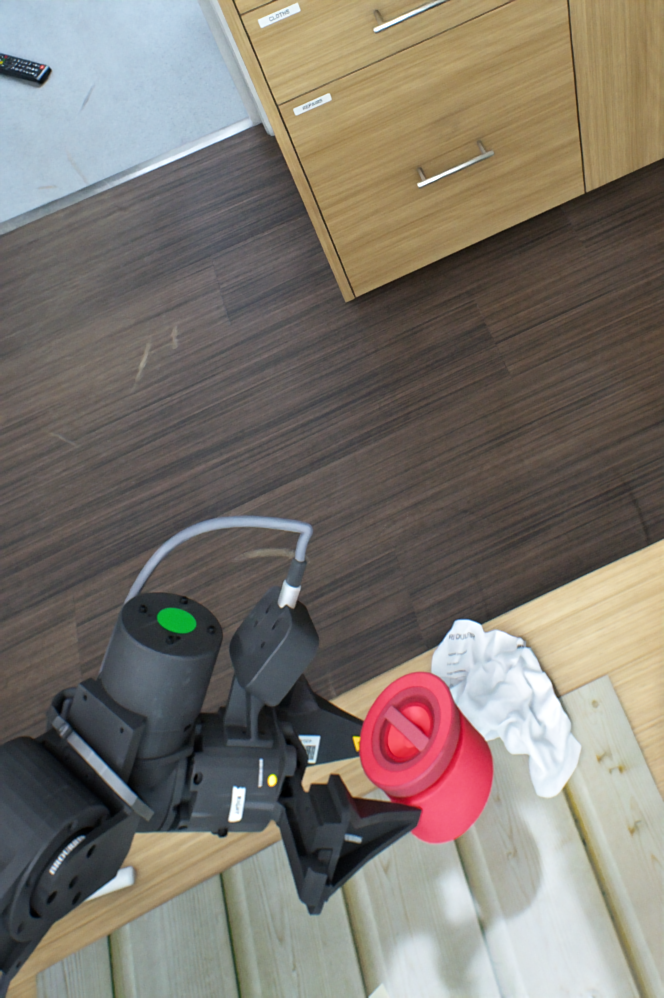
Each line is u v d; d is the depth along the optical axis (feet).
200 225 7.460
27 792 1.827
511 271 6.675
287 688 2.079
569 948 2.599
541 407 6.103
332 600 5.736
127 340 7.023
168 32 8.726
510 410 6.133
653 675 2.886
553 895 2.660
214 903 2.811
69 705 2.107
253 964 2.722
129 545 6.184
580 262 6.604
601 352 6.220
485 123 5.732
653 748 2.794
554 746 2.784
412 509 5.923
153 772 1.990
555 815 2.748
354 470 6.133
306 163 5.470
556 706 2.812
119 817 1.887
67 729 1.938
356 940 2.699
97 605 6.023
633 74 5.877
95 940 2.842
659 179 6.834
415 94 5.398
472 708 2.843
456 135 5.718
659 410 5.944
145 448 6.525
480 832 2.762
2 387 7.026
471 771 2.279
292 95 5.118
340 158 5.531
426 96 5.436
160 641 1.970
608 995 2.540
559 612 3.023
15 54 8.964
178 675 1.951
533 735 2.771
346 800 2.045
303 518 6.036
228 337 6.859
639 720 2.835
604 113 6.021
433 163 5.810
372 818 2.123
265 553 5.969
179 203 7.623
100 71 8.625
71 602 6.069
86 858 1.826
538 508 5.773
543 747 2.755
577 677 2.921
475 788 2.282
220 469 6.329
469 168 5.944
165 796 2.020
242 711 2.138
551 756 2.759
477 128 5.738
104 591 6.060
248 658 2.096
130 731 1.910
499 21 5.254
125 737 1.915
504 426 6.085
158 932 2.807
